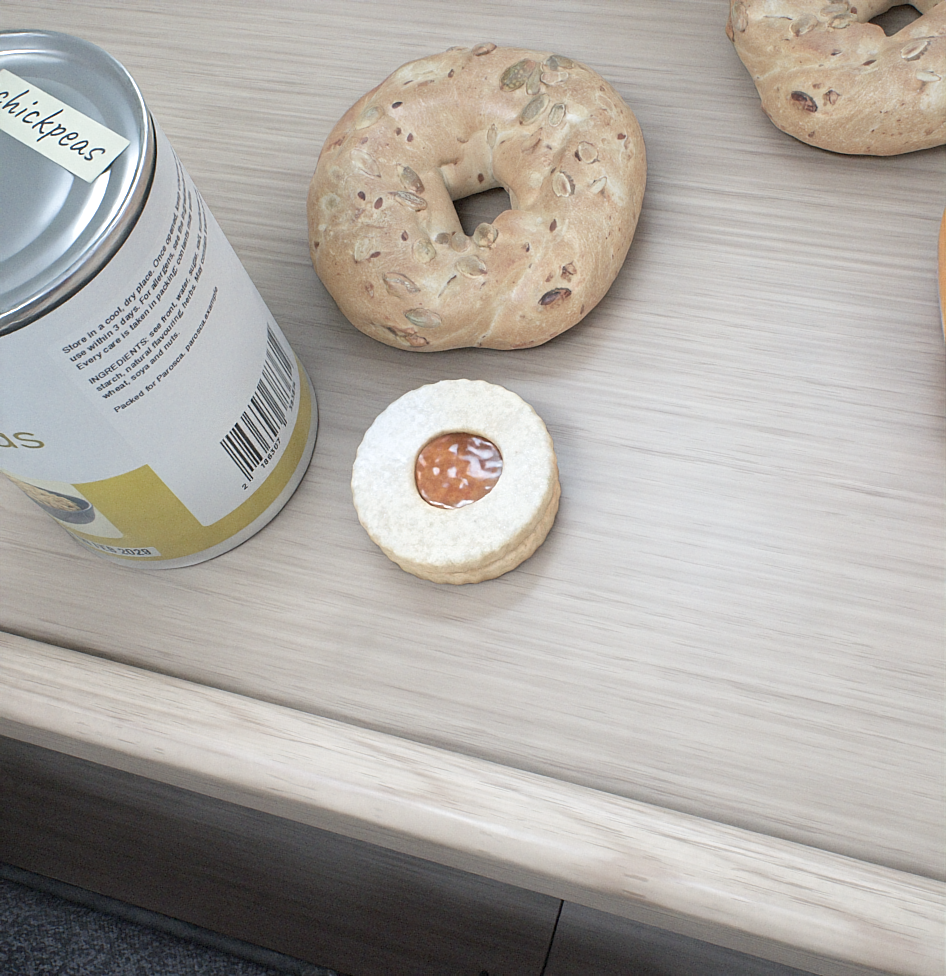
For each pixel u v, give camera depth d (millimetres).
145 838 1067
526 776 284
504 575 324
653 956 957
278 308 372
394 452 324
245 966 573
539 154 347
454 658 316
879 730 291
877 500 315
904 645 298
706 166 367
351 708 316
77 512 313
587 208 334
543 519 319
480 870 304
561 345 350
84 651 335
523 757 303
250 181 395
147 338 270
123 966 571
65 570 347
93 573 345
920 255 342
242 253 384
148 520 317
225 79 416
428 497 320
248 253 383
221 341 293
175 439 296
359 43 412
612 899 281
